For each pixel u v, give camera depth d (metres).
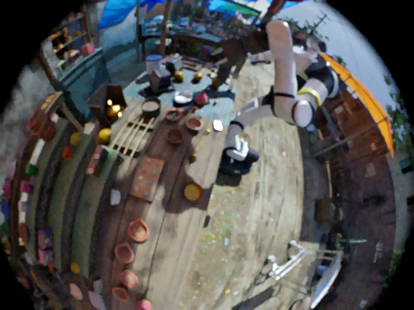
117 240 0.349
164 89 0.547
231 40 0.208
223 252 1.215
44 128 0.106
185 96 0.587
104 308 0.199
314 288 0.459
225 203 1.364
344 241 1.356
